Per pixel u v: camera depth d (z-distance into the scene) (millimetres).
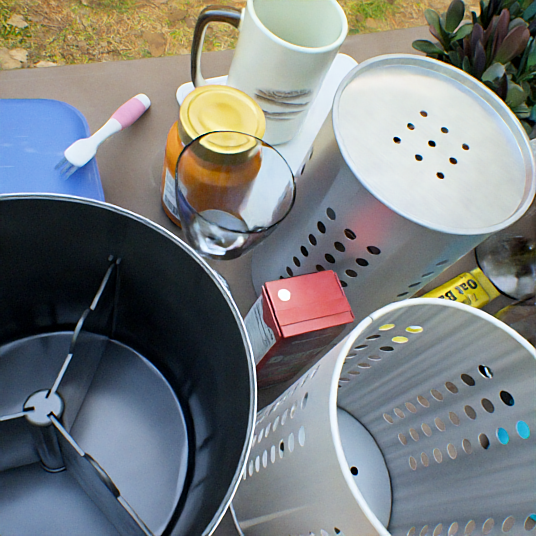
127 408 343
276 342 305
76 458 243
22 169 351
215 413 277
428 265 316
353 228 305
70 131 374
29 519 304
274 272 396
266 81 444
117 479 323
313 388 242
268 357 324
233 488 196
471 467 307
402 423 363
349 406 397
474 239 295
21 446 272
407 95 323
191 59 474
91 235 255
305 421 240
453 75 338
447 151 311
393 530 366
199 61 476
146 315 313
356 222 300
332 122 291
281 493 270
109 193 446
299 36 490
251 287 440
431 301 250
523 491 266
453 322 269
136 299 302
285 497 266
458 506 310
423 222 276
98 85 494
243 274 444
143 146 477
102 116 480
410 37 646
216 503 203
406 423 359
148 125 489
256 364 341
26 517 304
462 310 258
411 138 308
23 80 475
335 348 247
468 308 253
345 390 377
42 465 313
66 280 296
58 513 309
